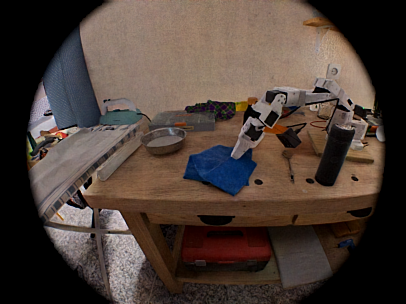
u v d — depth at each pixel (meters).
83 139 0.685
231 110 0.739
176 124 0.600
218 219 0.396
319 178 0.326
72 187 0.408
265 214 0.326
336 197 0.292
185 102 0.915
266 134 0.565
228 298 0.780
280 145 0.489
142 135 0.565
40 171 0.456
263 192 0.324
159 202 0.331
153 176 0.393
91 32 0.738
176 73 0.838
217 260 0.643
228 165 0.367
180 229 0.955
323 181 0.320
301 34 0.689
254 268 0.688
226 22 0.698
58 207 0.357
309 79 0.794
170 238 1.136
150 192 0.344
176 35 0.743
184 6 0.673
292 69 0.779
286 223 0.423
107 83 0.886
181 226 0.973
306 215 0.402
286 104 0.315
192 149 0.502
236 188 0.333
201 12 0.683
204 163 0.401
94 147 0.596
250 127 0.320
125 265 0.959
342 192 0.300
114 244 1.093
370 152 0.416
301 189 0.321
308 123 0.636
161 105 0.935
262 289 0.803
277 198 0.307
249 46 0.745
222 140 0.544
